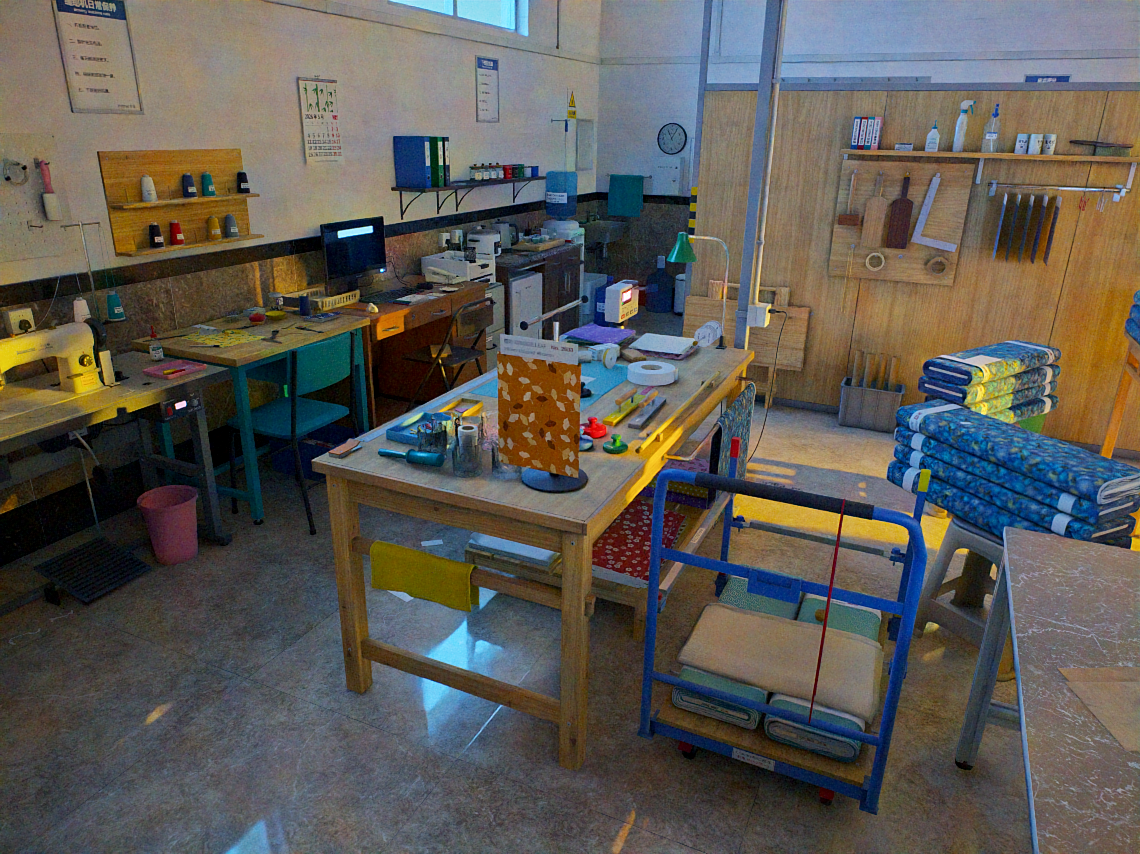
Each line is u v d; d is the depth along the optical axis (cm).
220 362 329.4
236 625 285.7
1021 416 364.1
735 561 334.5
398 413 497.2
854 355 495.2
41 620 286.4
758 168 322.4
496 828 205.4
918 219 449.6
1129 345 400.4
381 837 202.1
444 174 515.9
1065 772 127.3
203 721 239.9
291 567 323.5
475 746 232.3
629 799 215.0
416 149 493.7
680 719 218.1
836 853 200.2
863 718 208.6
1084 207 405.0
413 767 224.3
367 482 218.2
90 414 269.0
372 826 205.3
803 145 469.8
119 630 281.6
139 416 302.5
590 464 225.6
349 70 455.3
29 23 298.6
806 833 205.7
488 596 306.3
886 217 460.0
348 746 231.4
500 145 617.9
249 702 248.1
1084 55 599.1
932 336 472.9
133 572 308.4
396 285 494.7
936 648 280.6
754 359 511.9
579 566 200.6
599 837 203.4
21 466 295.1
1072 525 238.3
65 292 324.6
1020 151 414.9
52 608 293.5
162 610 293.6
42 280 315.5
